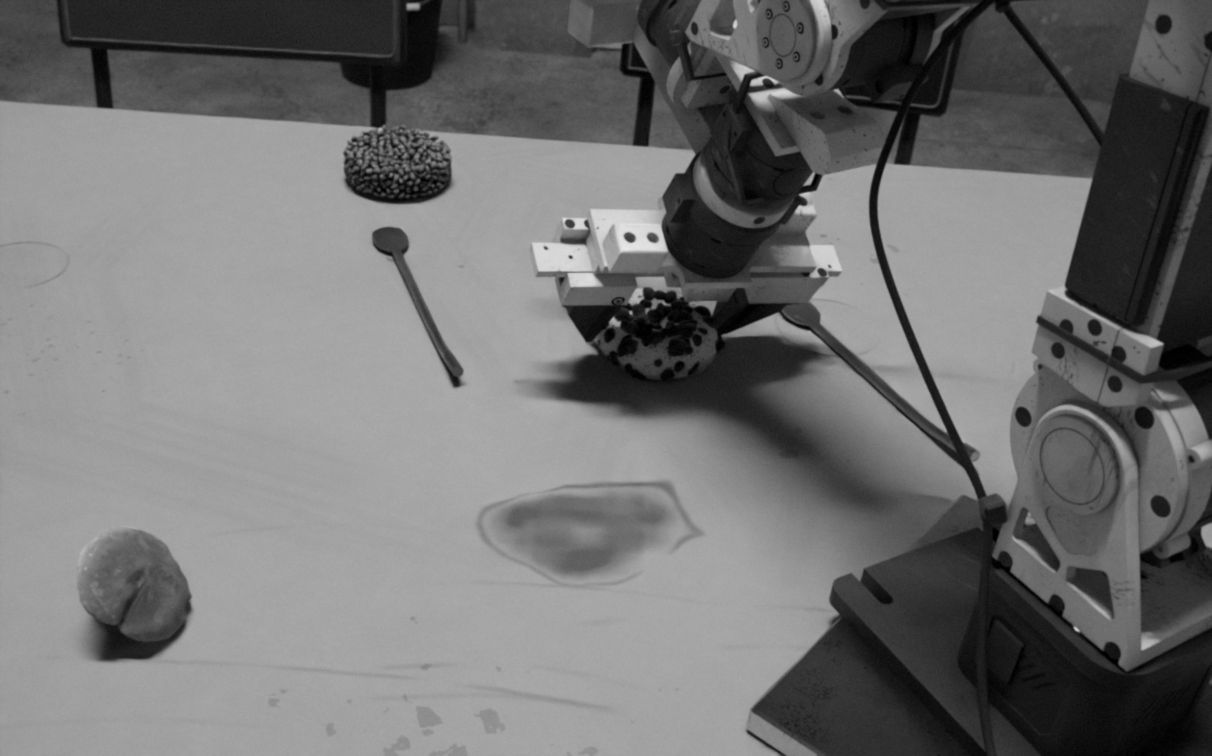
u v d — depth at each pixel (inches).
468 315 34.29
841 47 23.12
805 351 34.24
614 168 42.22
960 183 43.50
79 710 22.80
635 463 29.78
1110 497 19.85
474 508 28.04
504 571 26.53
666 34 27.85
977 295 37.43
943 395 33.10
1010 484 30.31
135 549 23.89
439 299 34.82
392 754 22.59
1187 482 19.30
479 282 35.70
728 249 28.90
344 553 26.57
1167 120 17.65
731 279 30.02
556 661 24.66
